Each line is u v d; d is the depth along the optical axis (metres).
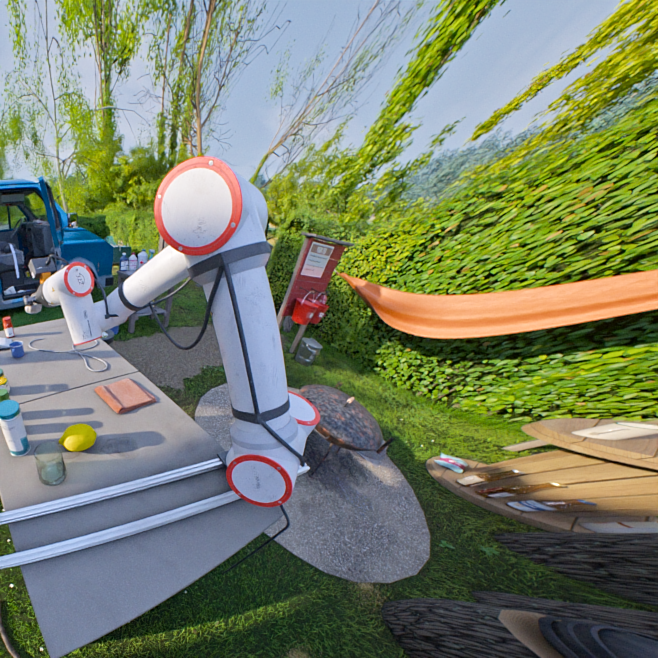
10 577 1.223
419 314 1.994
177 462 0.658
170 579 0.458
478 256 1.960
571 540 1.123
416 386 2.523
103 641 1.027
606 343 1.800
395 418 2.135
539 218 1.841
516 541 1.205
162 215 0.267
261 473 0.385
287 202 6.495
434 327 1.959
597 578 1.097
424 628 0.834
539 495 1.338
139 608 0.424
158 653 0.984
